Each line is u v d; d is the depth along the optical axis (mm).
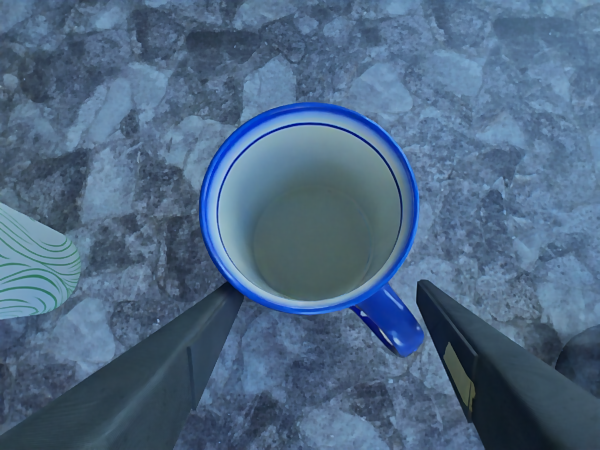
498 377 88
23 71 284
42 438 67
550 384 83
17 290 193
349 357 221
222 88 268
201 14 284
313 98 261
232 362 226
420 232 235
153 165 259
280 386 221
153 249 245
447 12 269
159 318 235
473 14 267
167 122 265
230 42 277
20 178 264
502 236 231
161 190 254
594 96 247
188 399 105
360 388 217
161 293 238
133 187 256
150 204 252
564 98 248
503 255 228
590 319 217
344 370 220
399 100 256
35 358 235
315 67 267
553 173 237
